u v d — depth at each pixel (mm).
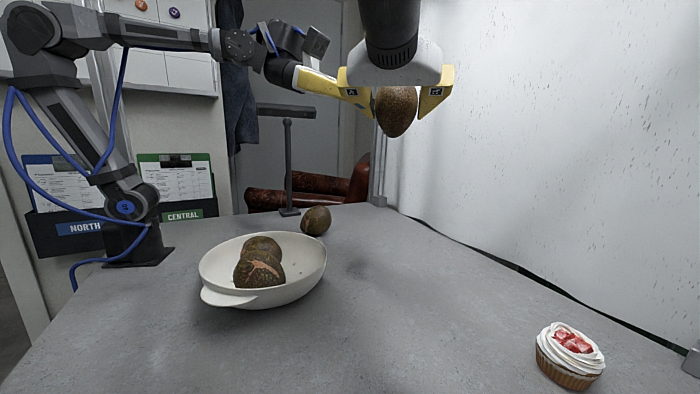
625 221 411
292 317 397
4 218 791
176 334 355
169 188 994
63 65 420
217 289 370
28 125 779
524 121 547
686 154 357
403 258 596
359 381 303
